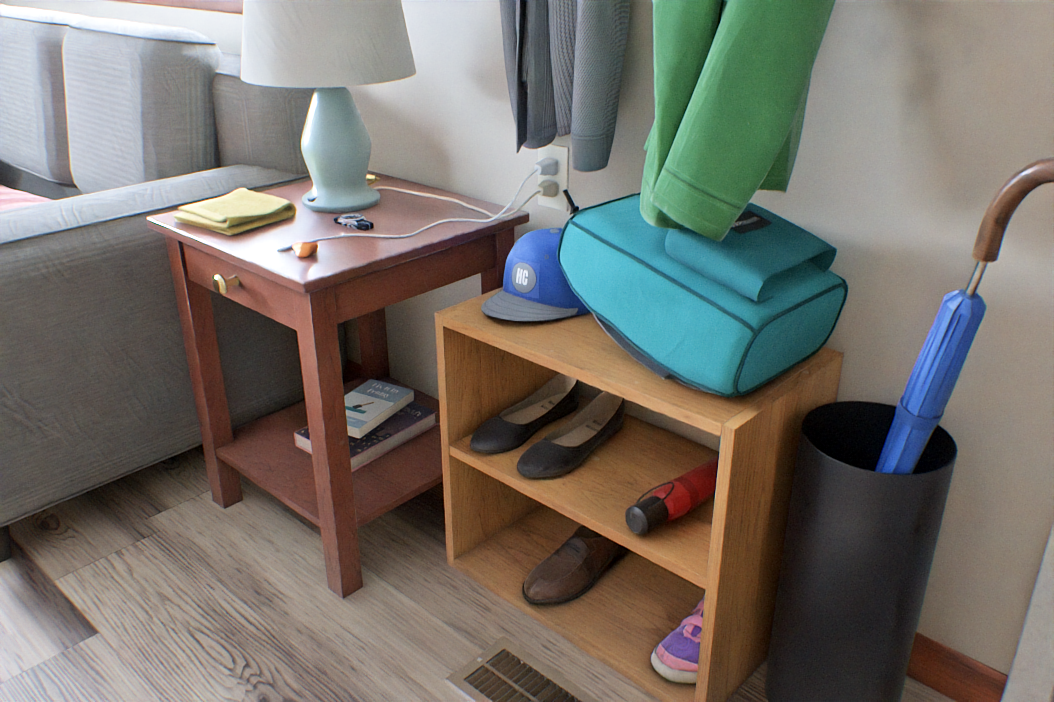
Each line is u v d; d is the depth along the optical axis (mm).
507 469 1472
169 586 1606
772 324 1102
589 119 1344
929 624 1360
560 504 1386
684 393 1194
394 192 1734
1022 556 1228
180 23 2320
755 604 1333
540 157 1602
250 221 1533
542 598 1518
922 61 1120
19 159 2334
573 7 1311
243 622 1522
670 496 1318
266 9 1427
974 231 1140
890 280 1235
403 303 2030
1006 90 1066
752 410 1151
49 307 1545
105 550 1700
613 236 1224
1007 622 1273
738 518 1195
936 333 982
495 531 1711
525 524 1738
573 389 1625
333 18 1418
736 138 1029
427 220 1566
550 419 1603
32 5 2925
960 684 1345
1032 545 1214
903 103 1151
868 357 1293
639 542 1295
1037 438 1166
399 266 1455
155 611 1547
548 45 1351
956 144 1122
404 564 1659
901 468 1087
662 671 1362
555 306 1419
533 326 1397
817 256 1217
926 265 1195
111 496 1862
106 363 1649
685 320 1127
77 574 1637
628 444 1541
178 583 1613
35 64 2150
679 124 1080
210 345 1688
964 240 1152
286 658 1446
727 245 1120
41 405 1583
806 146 1258
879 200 1211
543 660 1439
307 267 1351
